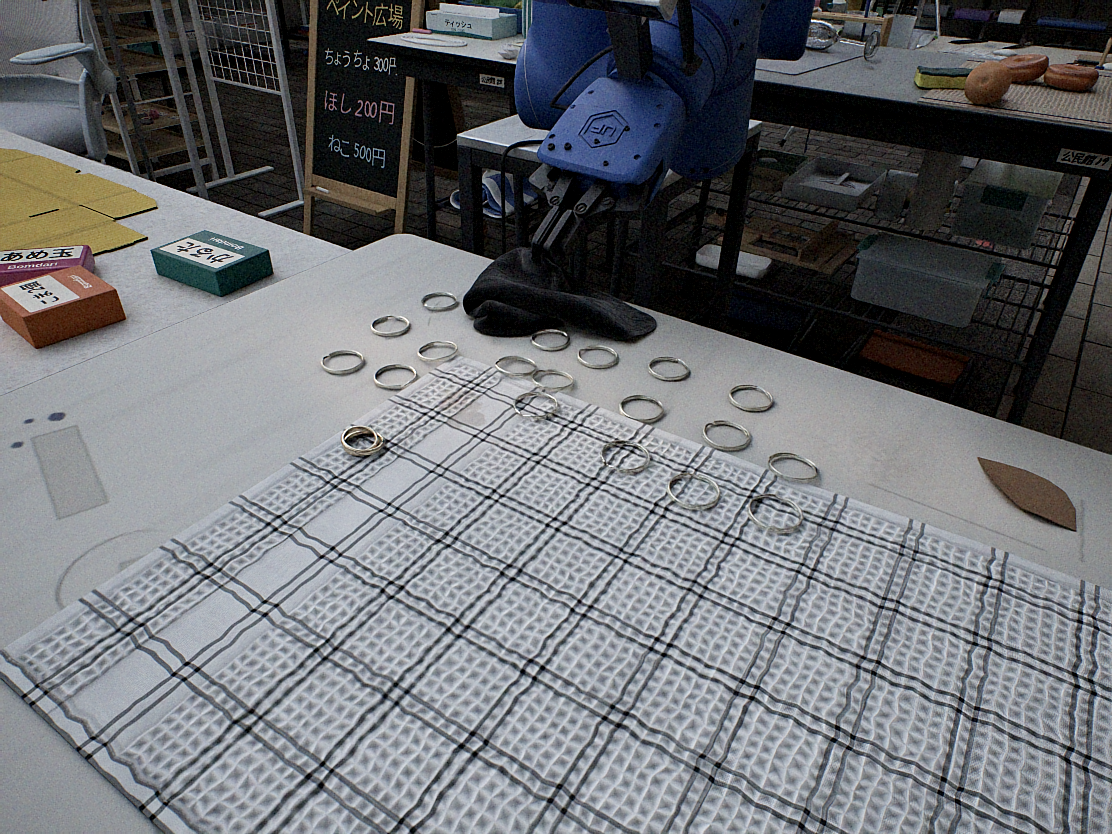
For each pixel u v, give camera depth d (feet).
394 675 1.069
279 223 9.059
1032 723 1.031
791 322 7.096
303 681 1.057
